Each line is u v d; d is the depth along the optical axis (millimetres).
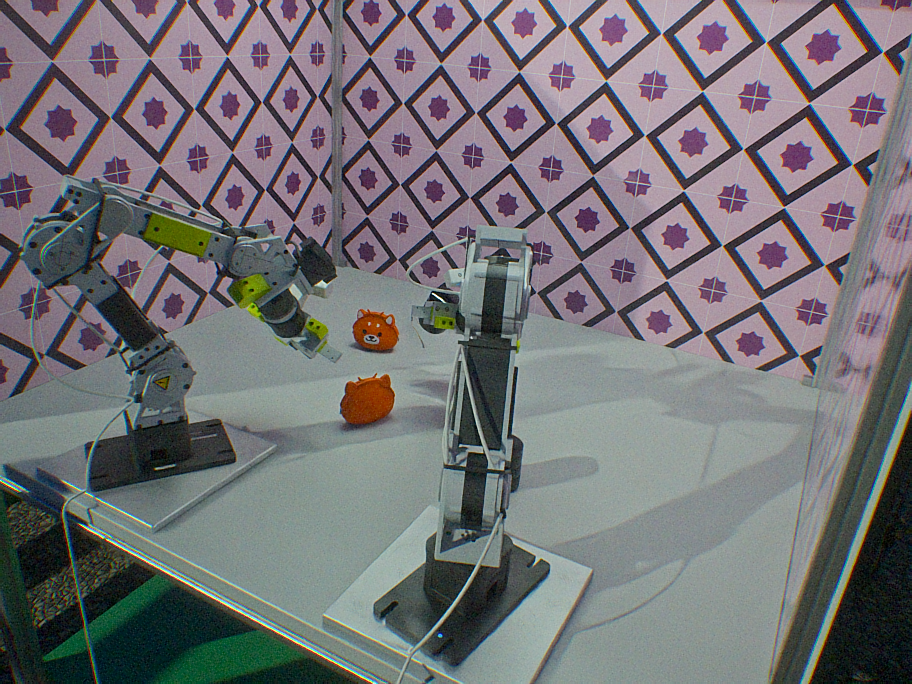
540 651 832
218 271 1072
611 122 1575
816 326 1511
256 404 1327
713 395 1474
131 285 1468
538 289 1795
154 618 1600
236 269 1043
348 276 1985
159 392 1055
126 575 2032
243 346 1545
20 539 2133
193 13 1434
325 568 952
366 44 1797
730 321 1594
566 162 1653
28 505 2277
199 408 1301
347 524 1036
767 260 1514
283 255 1075
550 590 923
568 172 1659
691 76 1467
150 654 1511
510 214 1764
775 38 1373
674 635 882
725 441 1311
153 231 969
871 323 824
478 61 1673
